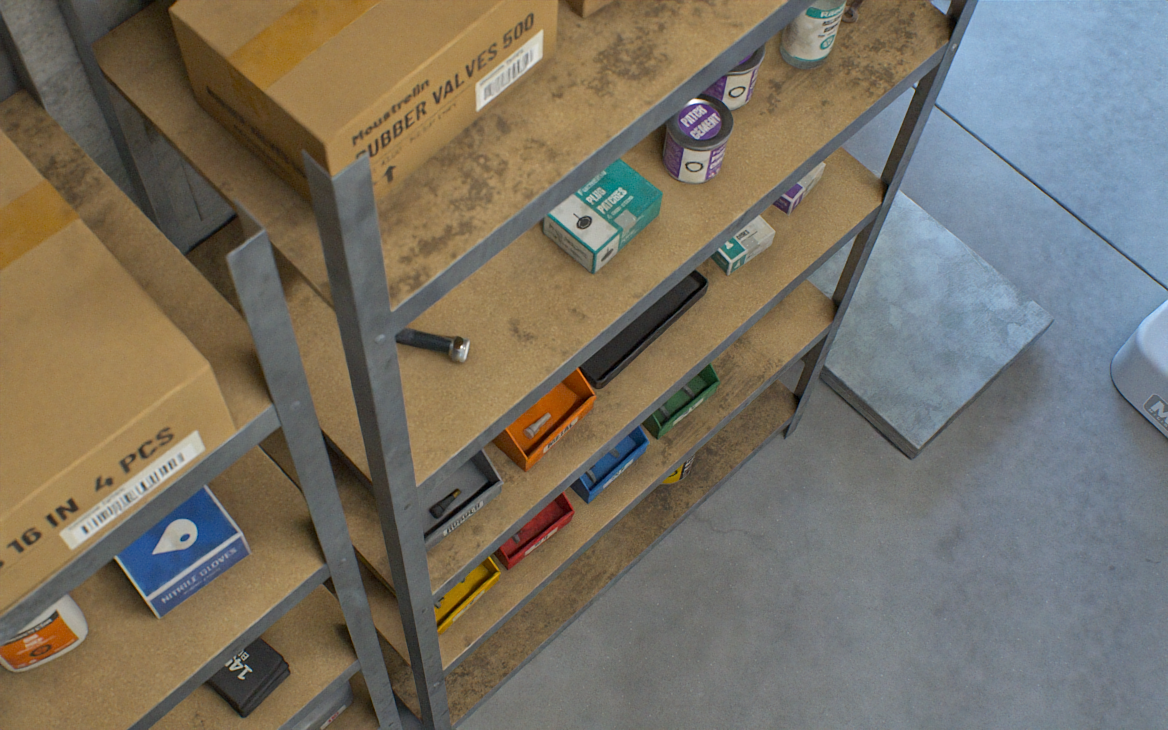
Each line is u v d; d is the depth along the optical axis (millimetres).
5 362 1157
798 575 3055
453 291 1818
